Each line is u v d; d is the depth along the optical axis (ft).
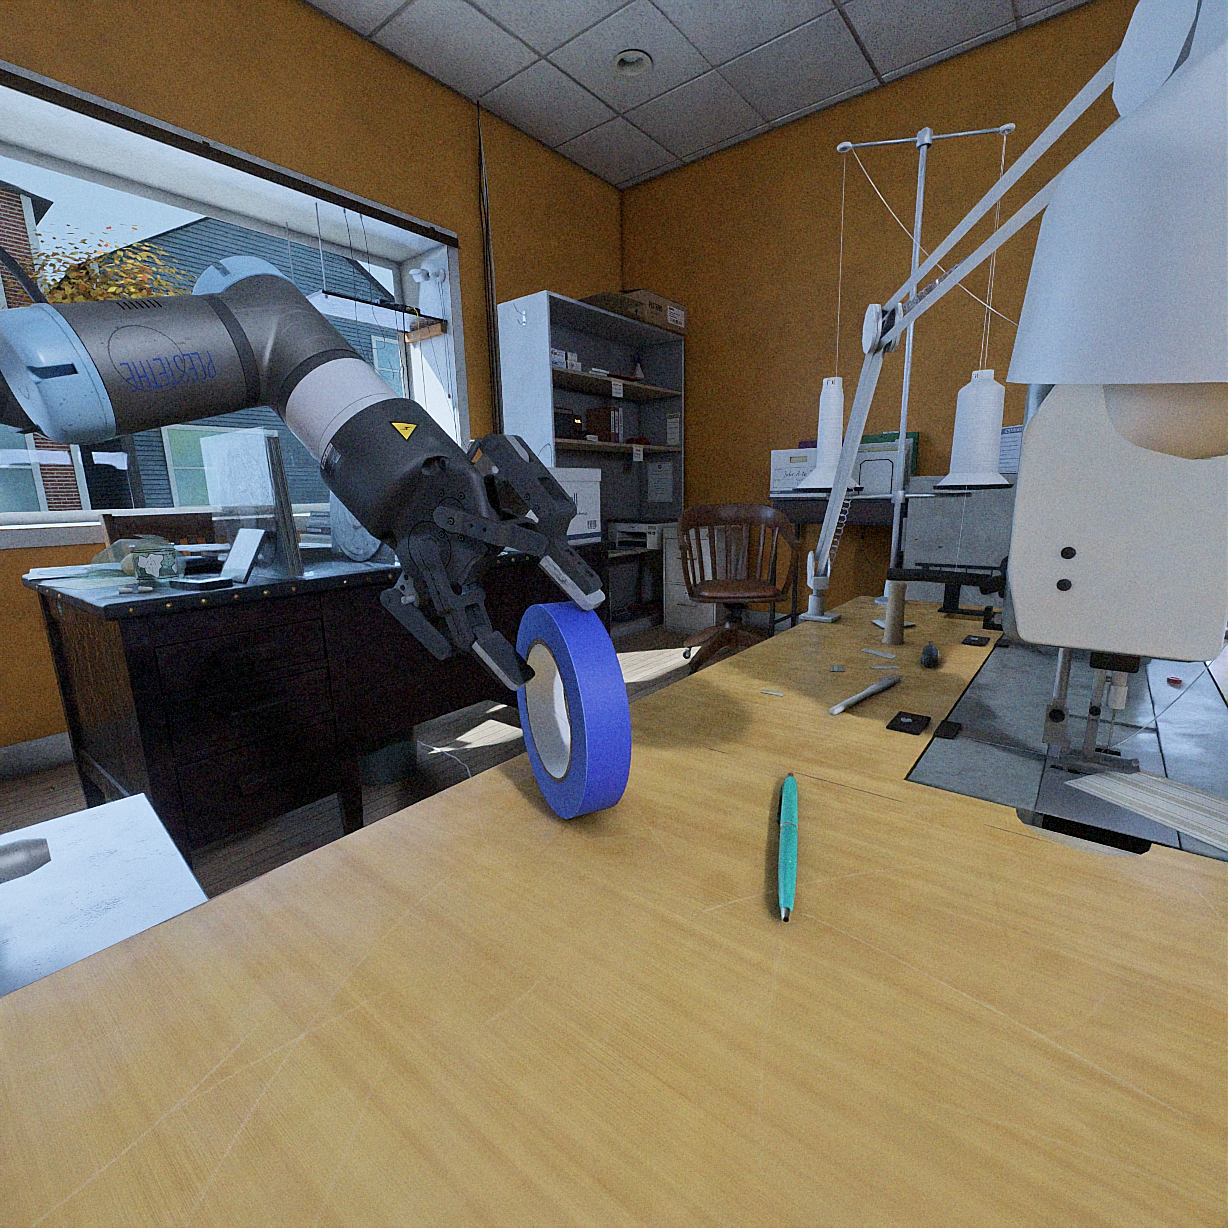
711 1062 0.657
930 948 0.812
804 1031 0.692
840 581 12.467
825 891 0.931
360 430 1.093
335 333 1.207
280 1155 0.573
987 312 10.171
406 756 6.748
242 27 7.969
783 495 11.432
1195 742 1.422
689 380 13.787
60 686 5.402
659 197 13.463
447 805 1.211
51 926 1.308
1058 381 0.596
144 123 7.111
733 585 9.805
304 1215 0.525
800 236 11.785
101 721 4.810
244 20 7.978
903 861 1.001
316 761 4.883
